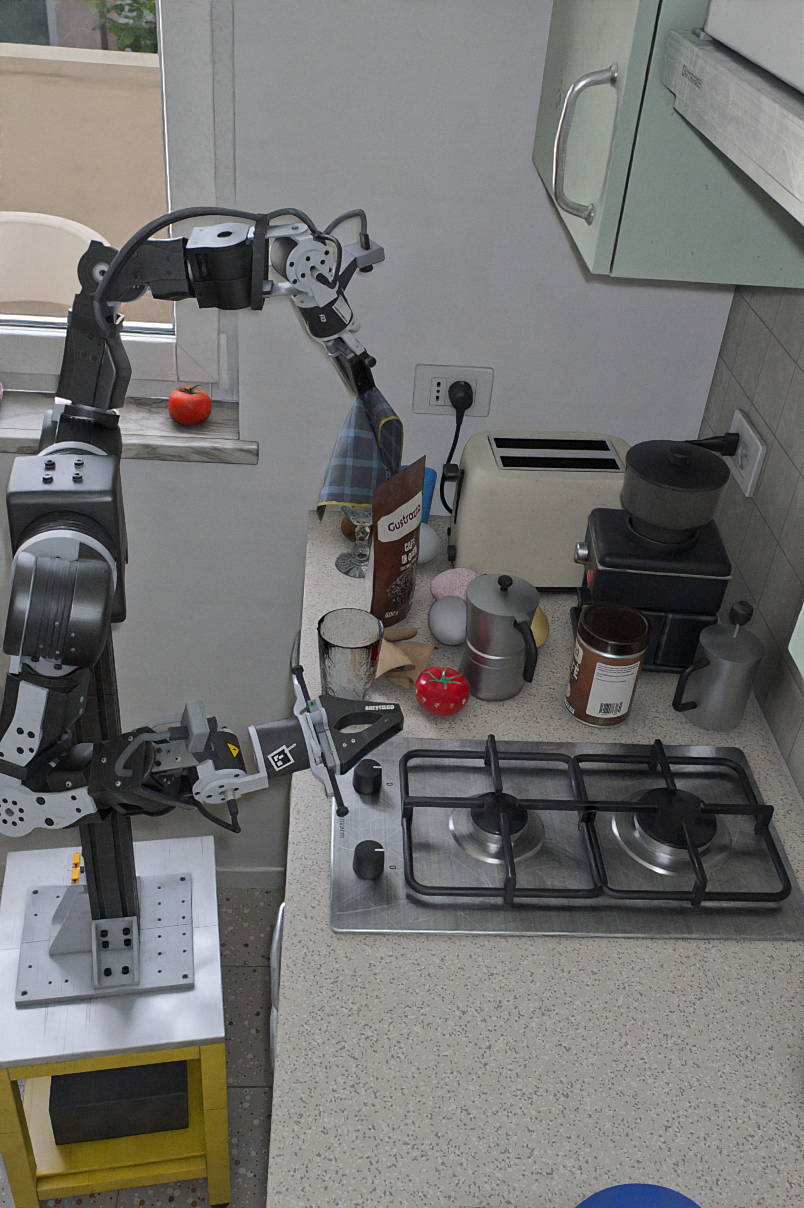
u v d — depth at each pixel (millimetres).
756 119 754
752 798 1279
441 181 1486
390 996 1054
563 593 1634
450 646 1508
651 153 1025
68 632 1035
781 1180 936
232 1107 1902
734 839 1246
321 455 1720
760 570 1458
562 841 1224
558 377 1659
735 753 1365
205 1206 1765
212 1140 1636
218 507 1767
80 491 1134
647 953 1117
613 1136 957
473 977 1078
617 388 1673
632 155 1030
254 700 2005
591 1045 1027
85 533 1116
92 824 1438
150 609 1878
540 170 1386
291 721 1118
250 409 1670
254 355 1620
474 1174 921
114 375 1268
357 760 1135
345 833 1210
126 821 1433
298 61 1393
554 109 1311
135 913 1540
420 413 1676
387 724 1136
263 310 1580
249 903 2257
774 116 723
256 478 1739
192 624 1900
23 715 1090
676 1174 934
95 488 1140
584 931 1126
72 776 1107
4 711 1098
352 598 1583
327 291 1253
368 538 1694
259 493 1755
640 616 1363
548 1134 954
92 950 1520
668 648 1458
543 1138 951
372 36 1380
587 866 1197
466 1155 933
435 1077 989
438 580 1559
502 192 1497
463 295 1579
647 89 993
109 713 1324
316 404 1669
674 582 1397
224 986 2095
